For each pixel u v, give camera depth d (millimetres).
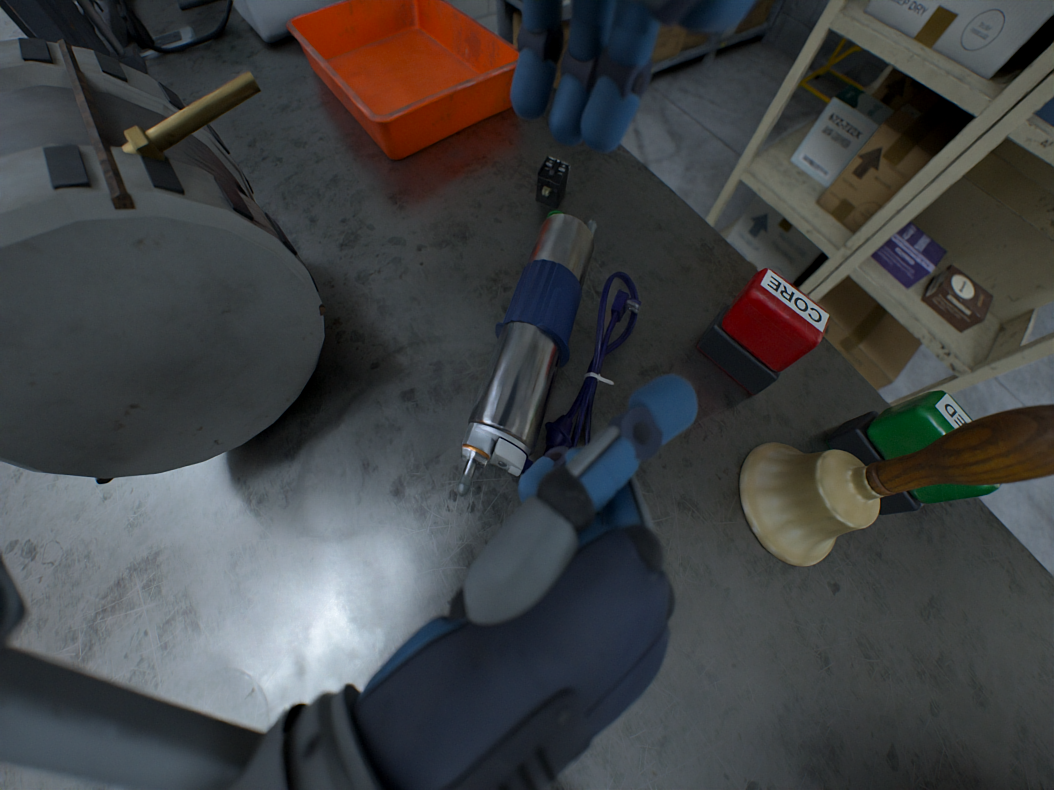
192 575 197
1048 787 171
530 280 232
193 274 139
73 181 103
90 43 317
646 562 80
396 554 210
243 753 60
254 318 174
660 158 1956
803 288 1115
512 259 310
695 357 279
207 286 147
